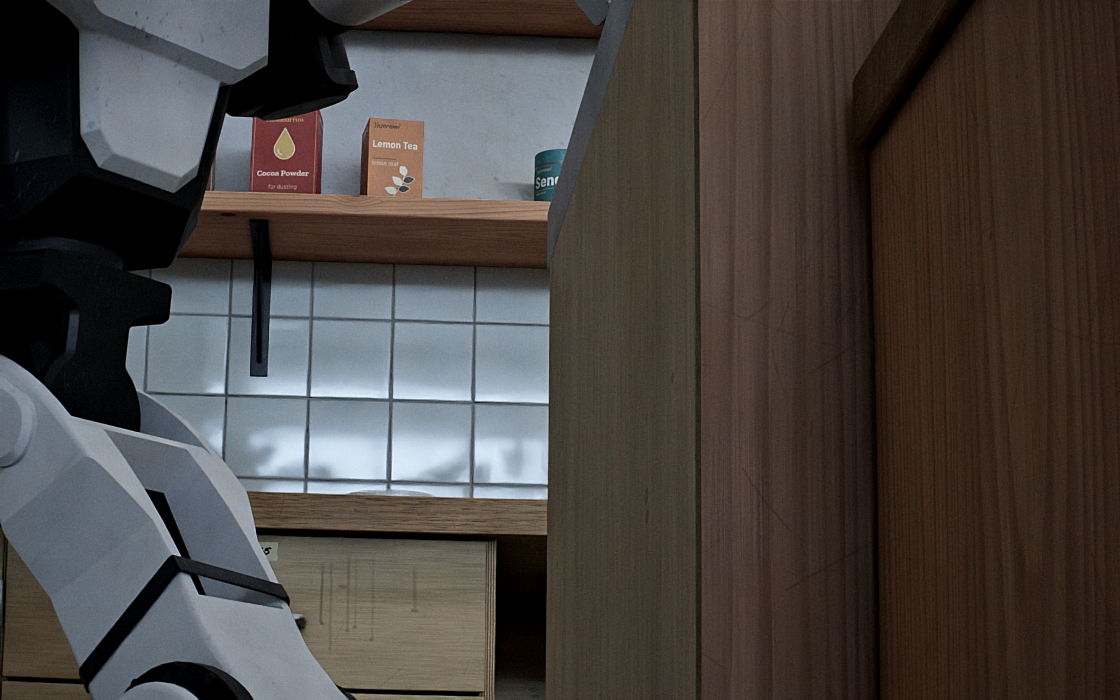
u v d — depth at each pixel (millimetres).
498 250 3202
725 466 843
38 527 1599
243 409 3206
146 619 1547
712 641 828
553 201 1513
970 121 717
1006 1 678
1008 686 654
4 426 1615
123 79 1692
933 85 765
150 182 1722
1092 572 583
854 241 867
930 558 751
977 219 706
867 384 855
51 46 1661
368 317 3252
